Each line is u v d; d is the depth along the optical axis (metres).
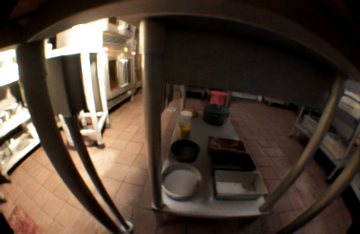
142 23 0.185
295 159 1.082
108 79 1.348
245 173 0.571
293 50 0.198
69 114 0.195
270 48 0.223
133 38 1.732
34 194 0.475
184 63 0.266
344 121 1.627
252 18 0.067
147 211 0.640
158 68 0.228
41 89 0.110
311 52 0.153
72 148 0.965
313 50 0.138
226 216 0.438
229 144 0.850
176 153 0.786
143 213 0.625
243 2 0.051
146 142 0.306
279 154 1.171
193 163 0.720
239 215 0.434
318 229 0.365
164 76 0.284
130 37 1.662
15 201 0.318
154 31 0.188
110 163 0.941
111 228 0.299
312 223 0.432
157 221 0.543
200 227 0.573
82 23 0.082
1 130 0.387
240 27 0.168
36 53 0.086
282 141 1.408
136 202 0.683
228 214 0.442
